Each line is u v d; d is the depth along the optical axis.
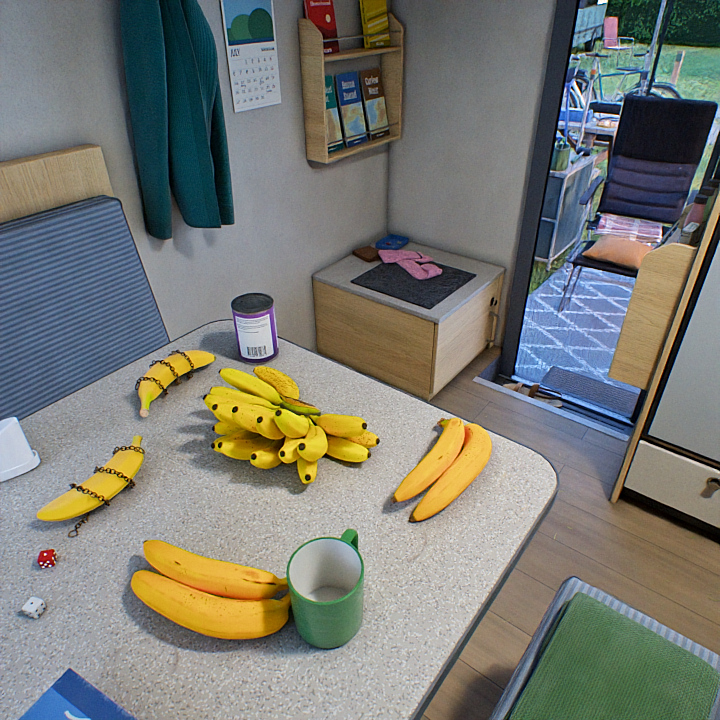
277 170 1.824
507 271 2.186
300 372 0.985
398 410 0.895
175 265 1.631
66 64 1.224
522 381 2.349
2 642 0.585
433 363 1.967
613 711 0.731
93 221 1.244
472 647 1.303
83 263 1.244
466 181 2.119
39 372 1.217
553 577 1.454
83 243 1.236
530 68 1.800
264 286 1.959
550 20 1.704
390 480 0.770
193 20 1.274
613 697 0.741
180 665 0.563
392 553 0.672
